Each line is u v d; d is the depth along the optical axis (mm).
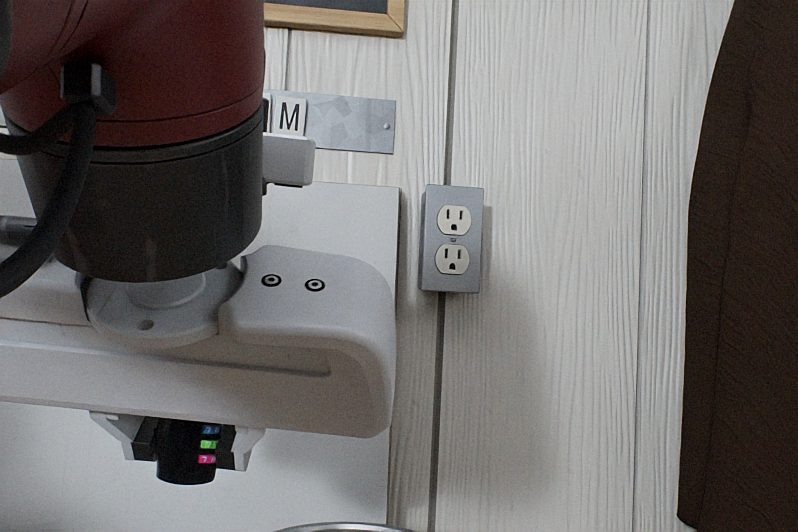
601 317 694
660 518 691
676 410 700
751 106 649
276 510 588
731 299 627
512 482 674
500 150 690
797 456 593
